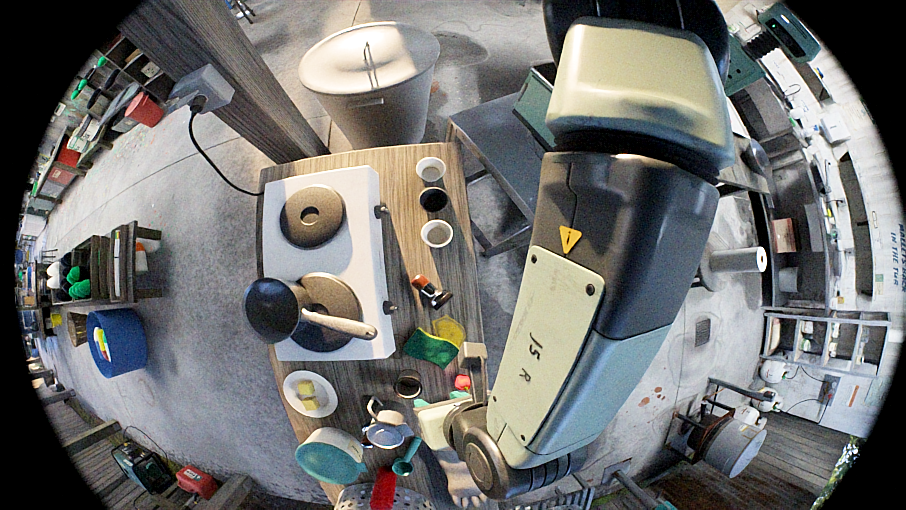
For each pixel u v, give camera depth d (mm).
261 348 1293
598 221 82
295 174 601
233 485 1009
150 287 1178
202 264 1255
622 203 72
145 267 1129
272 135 608
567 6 68
